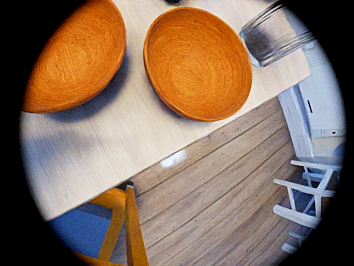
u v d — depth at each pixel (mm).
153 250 865
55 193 124
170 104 119
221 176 1085
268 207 1271
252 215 1191
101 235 494
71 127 134
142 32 166
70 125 134
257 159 1236
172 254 910
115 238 610
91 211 507
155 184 900
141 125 160
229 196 1105
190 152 1001
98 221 495
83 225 474
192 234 972
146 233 858
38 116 122
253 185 1205
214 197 1054
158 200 900
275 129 1351
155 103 167
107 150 146
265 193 1259
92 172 139
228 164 1116
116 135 150
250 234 1178
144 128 161
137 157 157
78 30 125
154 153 164
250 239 1175
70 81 129
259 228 1220
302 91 1125
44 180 121
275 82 253
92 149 141
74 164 133
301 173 1507
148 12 170
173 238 920
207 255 1009
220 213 1066
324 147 1182
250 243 1174
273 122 1344
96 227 491
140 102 161
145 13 168
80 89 125
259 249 1218
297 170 1475
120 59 105
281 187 1354
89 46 133
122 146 152
